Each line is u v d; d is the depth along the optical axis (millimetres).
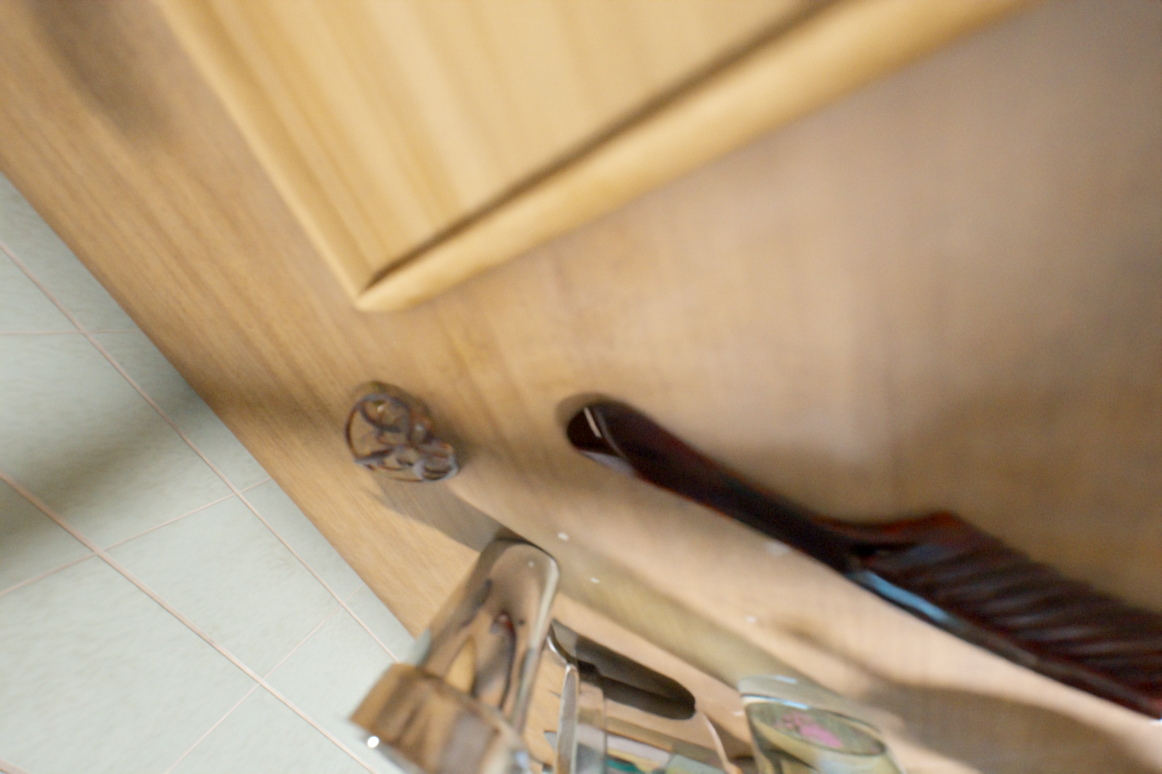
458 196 78
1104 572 69
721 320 74
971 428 66
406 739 75
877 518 83
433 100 70
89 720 153
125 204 144
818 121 54
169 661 179
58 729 145
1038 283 53
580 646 184
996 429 65
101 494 174
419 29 65
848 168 55
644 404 92
